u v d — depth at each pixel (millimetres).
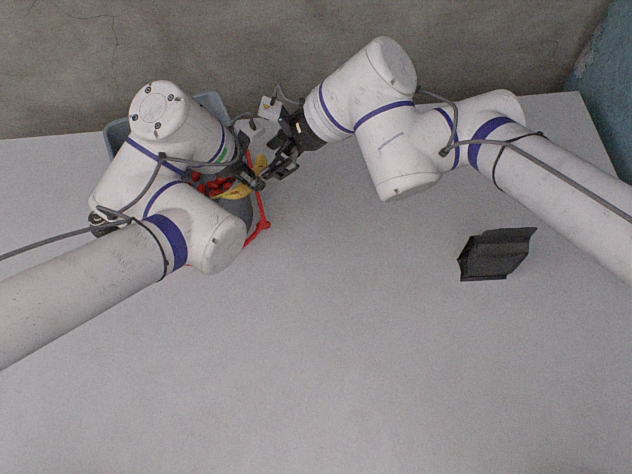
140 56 1409
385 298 1213
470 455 1045
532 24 1456
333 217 1324
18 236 1313
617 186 503
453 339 1162
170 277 1249
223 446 1061
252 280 1242
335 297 1217
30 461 1054
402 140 677
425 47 1491
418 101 1707
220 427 1080
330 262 1261
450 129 686
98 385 1126
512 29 1465
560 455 1042
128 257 585
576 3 1405
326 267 1255
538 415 1080
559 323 1176
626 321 1176
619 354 1139
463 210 1327
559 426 1069
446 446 1054
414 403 1096
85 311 541
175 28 1337
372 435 1067
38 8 1241
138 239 606
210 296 1223
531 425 1071
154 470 1042
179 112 691
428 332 1171
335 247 1281
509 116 699
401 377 1123
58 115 1584
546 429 1066
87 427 1084
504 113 698
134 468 1044
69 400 1112
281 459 1047
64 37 1325
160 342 1171
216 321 1193
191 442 1066
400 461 1042
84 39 1338
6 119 1576
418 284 1229
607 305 1195
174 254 641
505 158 617
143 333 1182
